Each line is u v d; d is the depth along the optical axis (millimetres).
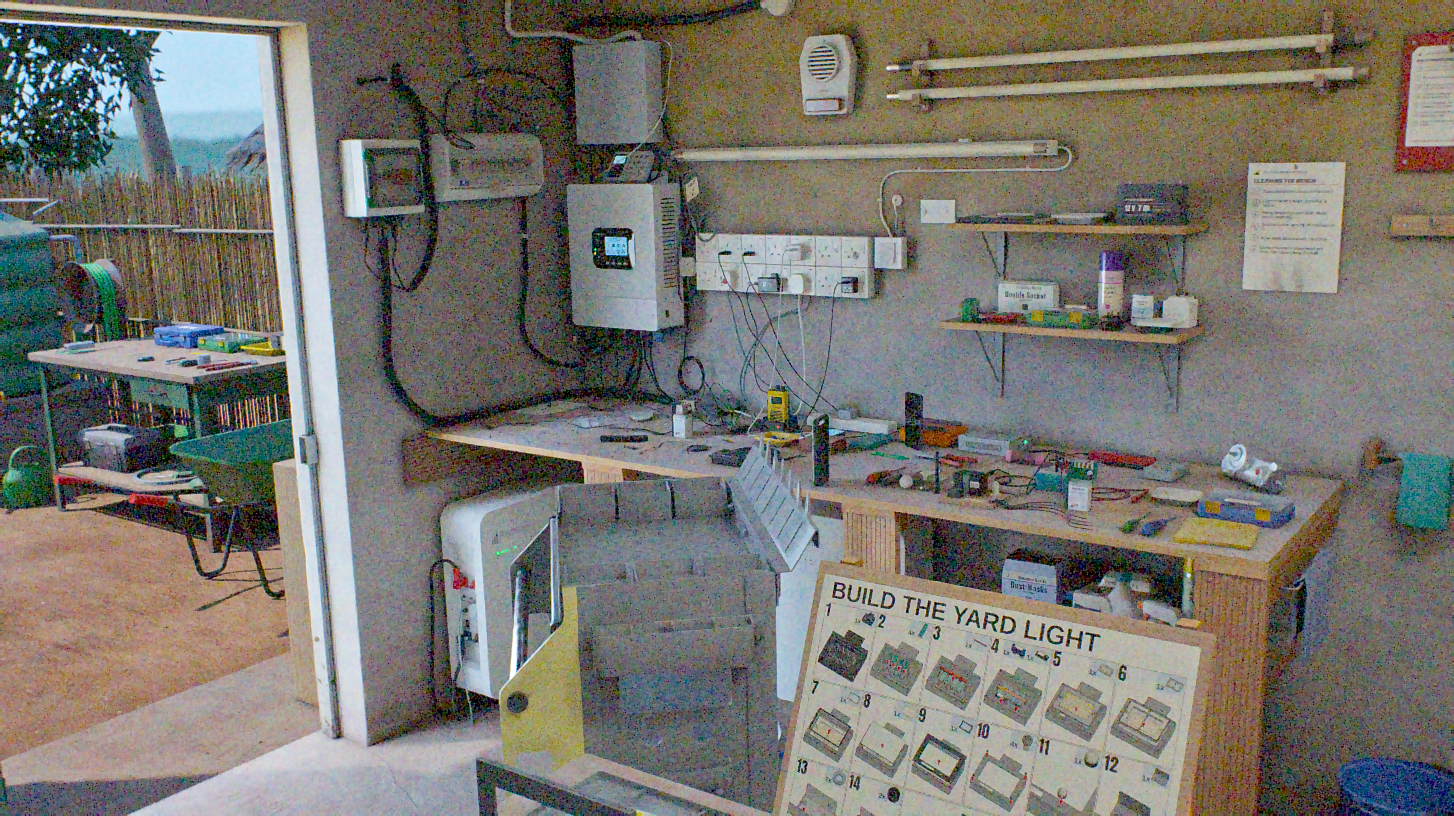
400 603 3875
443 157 3733
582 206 4090
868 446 3484
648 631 2090
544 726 2103
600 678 2104
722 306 4040
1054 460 3321
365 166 3496
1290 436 3121
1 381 6777
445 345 3921
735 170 3925
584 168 4268
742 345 4021
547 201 4215
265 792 3572
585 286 4142
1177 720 1239
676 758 2149
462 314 3963
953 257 3554
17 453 6574
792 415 3752
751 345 4001
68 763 3775
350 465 3675
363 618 3767
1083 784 1275
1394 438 2989
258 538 5954
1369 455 2965
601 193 4035
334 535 3742
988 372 3553
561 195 4266
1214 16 3055
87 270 6723
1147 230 3053
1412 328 2928
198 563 5366
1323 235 2996
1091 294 3346
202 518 6316
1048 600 3351
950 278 3570
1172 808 1226
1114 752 1265
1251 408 3163
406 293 3779
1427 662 3031
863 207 3689
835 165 3718
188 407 5635
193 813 3466
